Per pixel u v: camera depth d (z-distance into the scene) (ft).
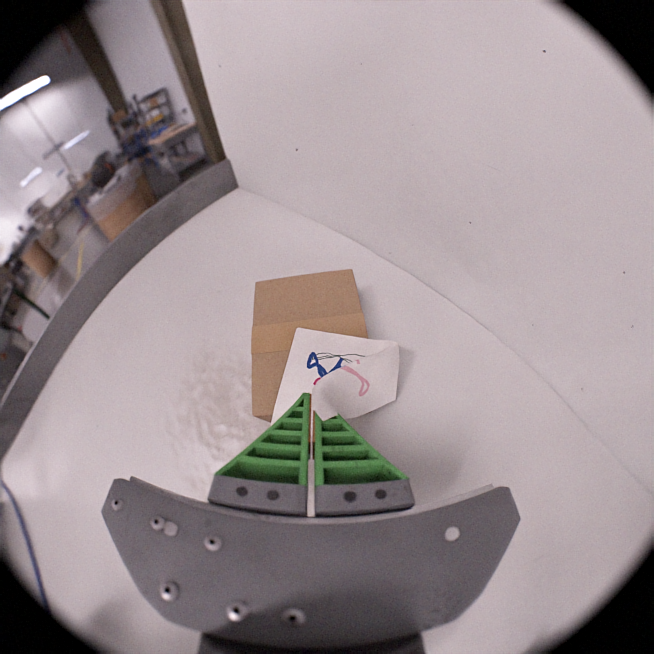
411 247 0.793
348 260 0.943
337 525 0.189
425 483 0.532
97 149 16.506
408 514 0.212
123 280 1.052
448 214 0.583
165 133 8.214
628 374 0.256
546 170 0.261
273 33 0.327
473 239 0.575
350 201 0.839
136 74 6.437
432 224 0.655
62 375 0.764
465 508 0.183
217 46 0.428
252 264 0.975
